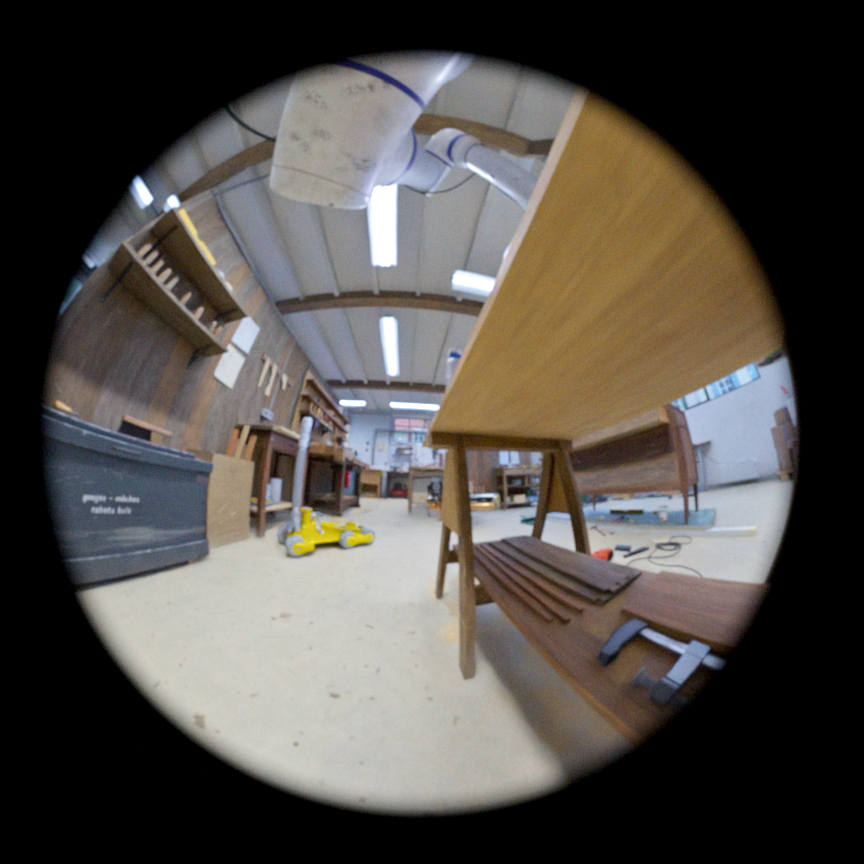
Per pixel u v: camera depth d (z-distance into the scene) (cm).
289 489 189.4
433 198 93.7
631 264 5.8
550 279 10.4
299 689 12.0
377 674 21.8
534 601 23.5
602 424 42.5
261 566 58.1
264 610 32.6
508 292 12.8
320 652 24.9
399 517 246.5
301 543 82.9
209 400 79.4
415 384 450.0
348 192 10.6
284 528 94.4
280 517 152.9
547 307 13.3
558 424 45.5
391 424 617.1
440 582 59.6
